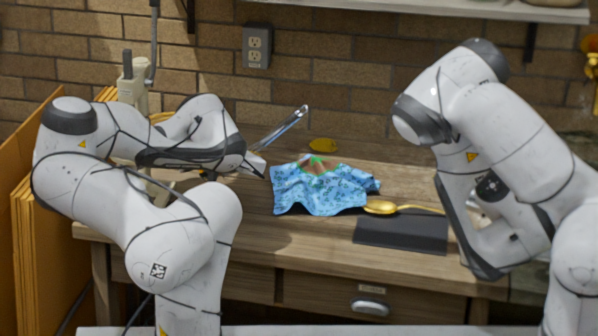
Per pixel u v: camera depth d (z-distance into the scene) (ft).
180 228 4.984
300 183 7.553
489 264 6.116
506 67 5.392
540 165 5.039
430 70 5.440
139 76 7.108
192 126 6.665
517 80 8.133
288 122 7.202
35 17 9.091
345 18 8.290
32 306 7.491
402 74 8.370
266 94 8.802
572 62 7.953
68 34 9.094
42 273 7.478
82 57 9.141
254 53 8.457
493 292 6.615
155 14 7.019
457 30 8.081
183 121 6.677
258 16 8.486
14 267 7.381
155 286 4.908
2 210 7.900
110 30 8.934
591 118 8.105
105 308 7.730
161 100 9.141
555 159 5.045
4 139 9.804
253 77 8.780
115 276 7.569
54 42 9.150
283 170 7.721
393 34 8.240
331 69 8.524
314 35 8.423
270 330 6.226
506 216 6.100
